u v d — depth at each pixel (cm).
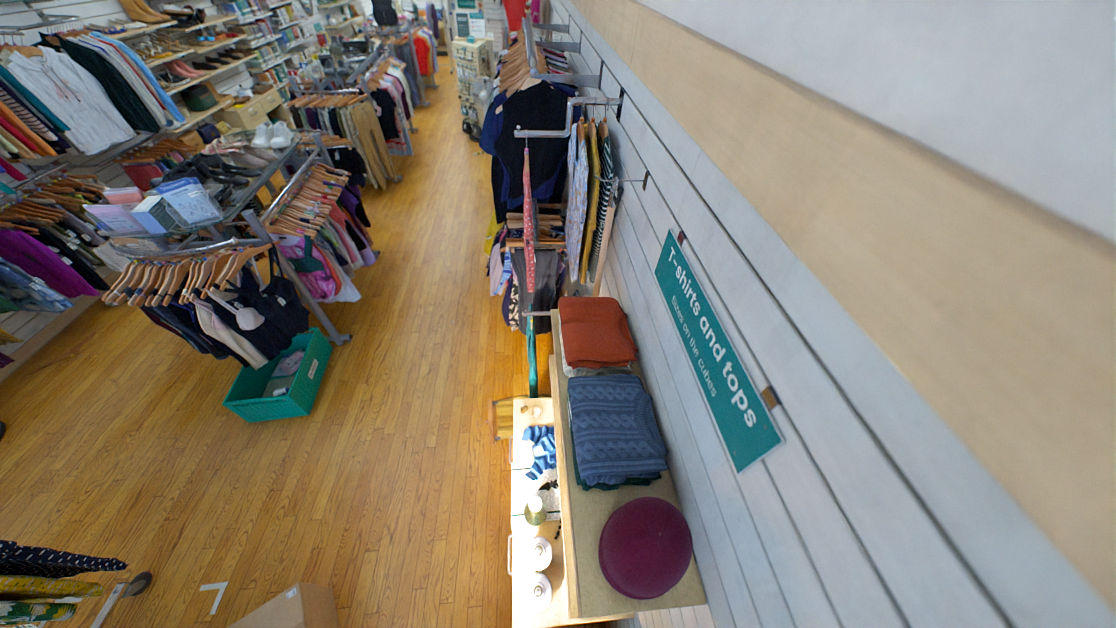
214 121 439.6
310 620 152.9
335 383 265.2
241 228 275.8
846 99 39.4
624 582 63.5
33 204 250.0
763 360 52.1
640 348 109.5
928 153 30.5
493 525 204.9
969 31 28.5
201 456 225.2
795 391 46.0
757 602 55.4
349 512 206.7
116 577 182.3
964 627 28.6
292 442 233.6
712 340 65.2
